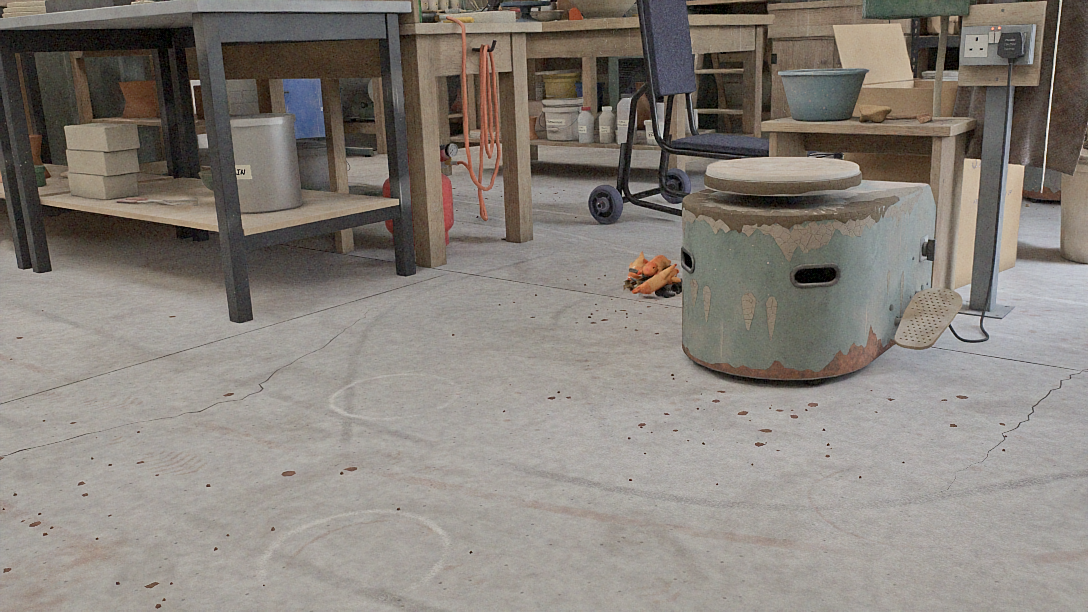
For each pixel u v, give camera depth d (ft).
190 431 5.811
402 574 4.141
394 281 9.394
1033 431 5.370
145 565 4.291
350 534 4.501
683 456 5.212
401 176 9.330
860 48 8.974
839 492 4.738
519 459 5.249
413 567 4.194
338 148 10.525
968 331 7.189
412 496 4.861
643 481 4.933
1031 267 9.034
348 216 8.906
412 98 9.510
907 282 6.745
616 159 18.515
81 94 14.307
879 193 6.496
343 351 7.256
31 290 9.569
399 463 5.254
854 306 6.085
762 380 6.321
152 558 4.349
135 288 9.494
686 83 12.000
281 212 8.792
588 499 4.760
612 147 14.851
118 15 8.031
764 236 5.911
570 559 4.212
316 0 8.171
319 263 10.319
